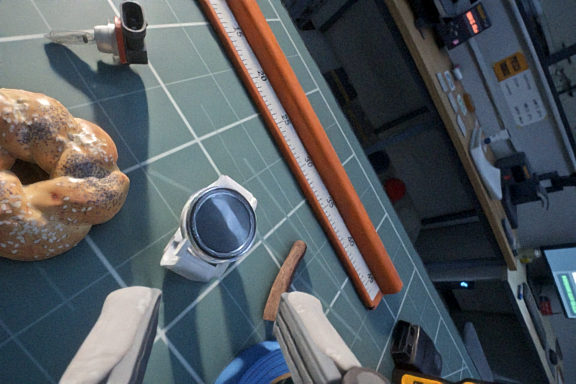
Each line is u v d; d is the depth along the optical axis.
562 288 1.667
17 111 0.123
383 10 1.159
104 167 0.145
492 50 1.461
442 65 1.369
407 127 1.942
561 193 1.578
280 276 0.221
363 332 0.284
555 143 1.486
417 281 0.390
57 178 0.131
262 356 0.178
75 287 0.141
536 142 1.538
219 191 0.156
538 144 1.536
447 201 2.028
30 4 0.160
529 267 1.893
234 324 0.194
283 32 0.332
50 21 0.165
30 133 0.126
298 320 0.076
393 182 1.888
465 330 1.583
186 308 0.176
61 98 0.159
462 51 1.544
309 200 0.278
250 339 0.199
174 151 0.199
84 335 0.138
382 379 0.058
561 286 1.665
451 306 2.469
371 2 1.693
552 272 1.660
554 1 10.372
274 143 0.270
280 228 0.247
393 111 1.946
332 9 1.849
